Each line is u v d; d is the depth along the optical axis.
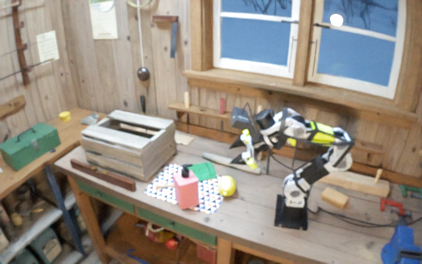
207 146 1.501
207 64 1.415
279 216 1.041
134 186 1.178
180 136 1.576
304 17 1.065
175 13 1.319
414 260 0.643
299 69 1.185
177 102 1.563
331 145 0.820
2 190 1.162
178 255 1.586
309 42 1.150
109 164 1.288
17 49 1.383
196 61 1.383
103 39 1.604
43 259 1.653
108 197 1.322
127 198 1.180
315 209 1.076
